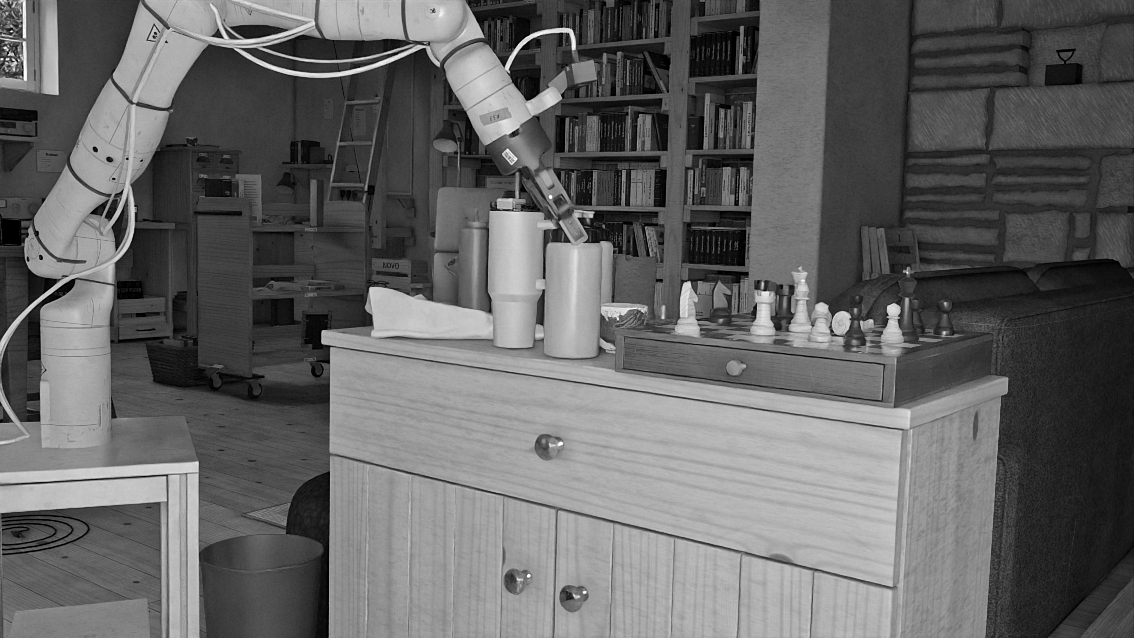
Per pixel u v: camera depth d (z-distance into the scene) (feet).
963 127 16.455
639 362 4.186
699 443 4.141
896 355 3.624
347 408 5.388
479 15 22.591
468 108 4.472
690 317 4.157
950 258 16.748
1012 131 16.030
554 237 4.597
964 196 16.519
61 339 5.025
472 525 4.904
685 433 4.178
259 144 26.715
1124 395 6.986
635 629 4.376
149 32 4.317
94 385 5.109
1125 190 15.155
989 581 4.665
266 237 26.907
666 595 4.274
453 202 18.623
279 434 13.965
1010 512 4.636
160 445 5.188
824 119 14.849
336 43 26.341
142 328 22.935
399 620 5.240
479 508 4.872
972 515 4.294
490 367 4.743
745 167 18.611
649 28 19.618
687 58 19.091
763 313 4.154
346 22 4.361
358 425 5.345
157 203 24.464
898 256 16.216
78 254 5.001
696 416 4.143
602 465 4.433
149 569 8.683
